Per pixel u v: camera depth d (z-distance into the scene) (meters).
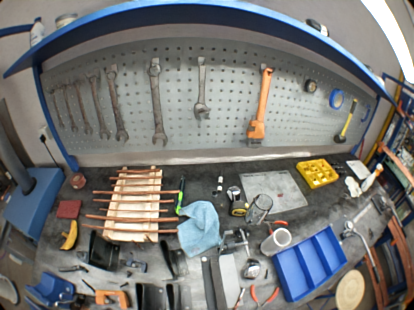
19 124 0.393
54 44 0.166
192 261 0.382
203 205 0.541
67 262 0.266
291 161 0.800
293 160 0.808
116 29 0.279
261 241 0.437
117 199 0.511
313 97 0.538
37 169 0.537
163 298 0.269
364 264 0.593
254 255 0.396
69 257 0.285
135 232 0.434
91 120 0.485
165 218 0.458
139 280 0.305
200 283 0.322
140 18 0.231
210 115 0.557
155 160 0.735
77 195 0.516
